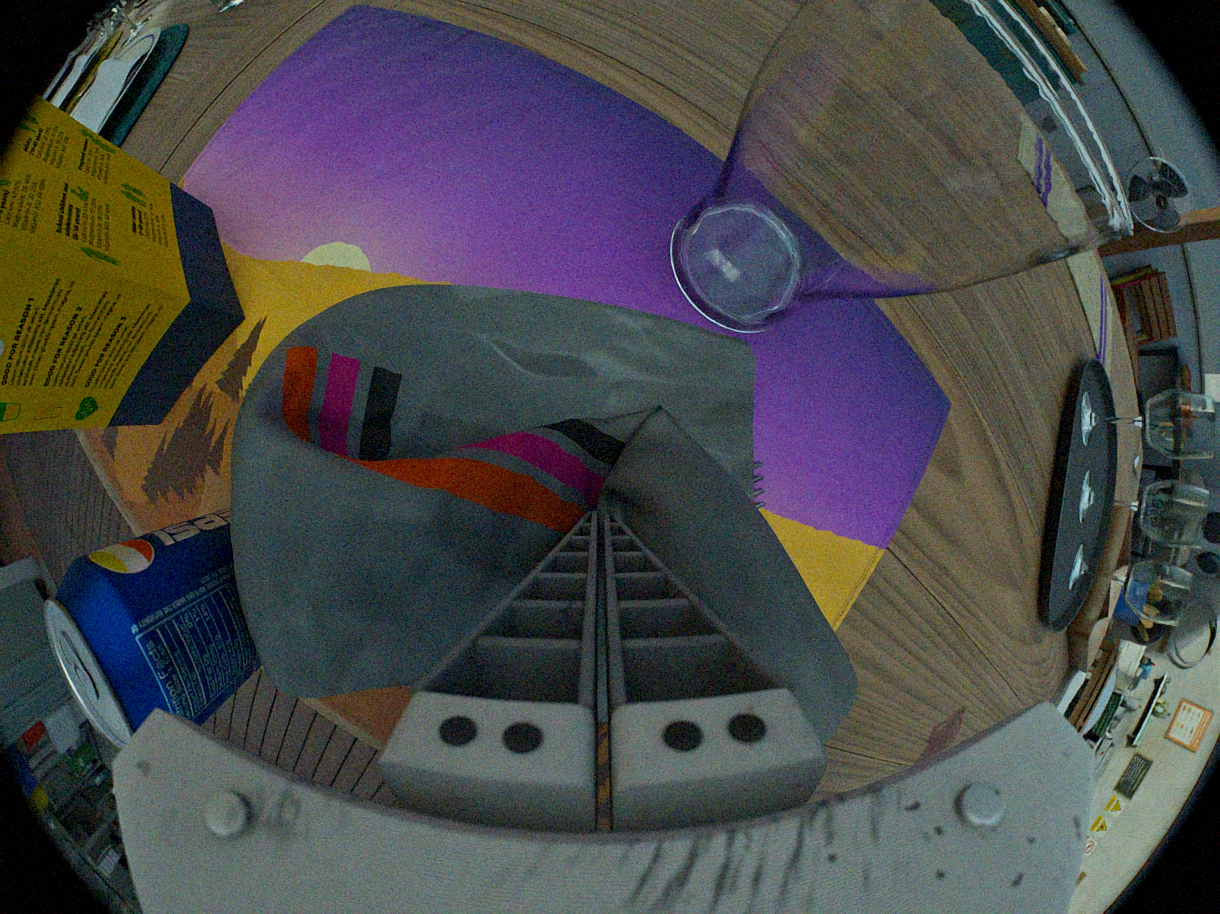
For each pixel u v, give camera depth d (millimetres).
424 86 133
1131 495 370
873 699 210
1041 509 239
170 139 96
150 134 86
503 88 141
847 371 181
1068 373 240
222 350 130
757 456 176
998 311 206
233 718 788
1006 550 228
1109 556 276
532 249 152
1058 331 232
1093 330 255
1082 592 281
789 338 174
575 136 149
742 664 52
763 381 173
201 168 110
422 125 137
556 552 97
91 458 109
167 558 64
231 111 108
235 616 80
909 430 192
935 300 191
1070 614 273
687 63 154
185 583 66
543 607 69
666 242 161
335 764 866
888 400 187
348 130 129
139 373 88
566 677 57
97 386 67
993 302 204
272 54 105
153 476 124
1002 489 219
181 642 55
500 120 143
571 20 140
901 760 233
